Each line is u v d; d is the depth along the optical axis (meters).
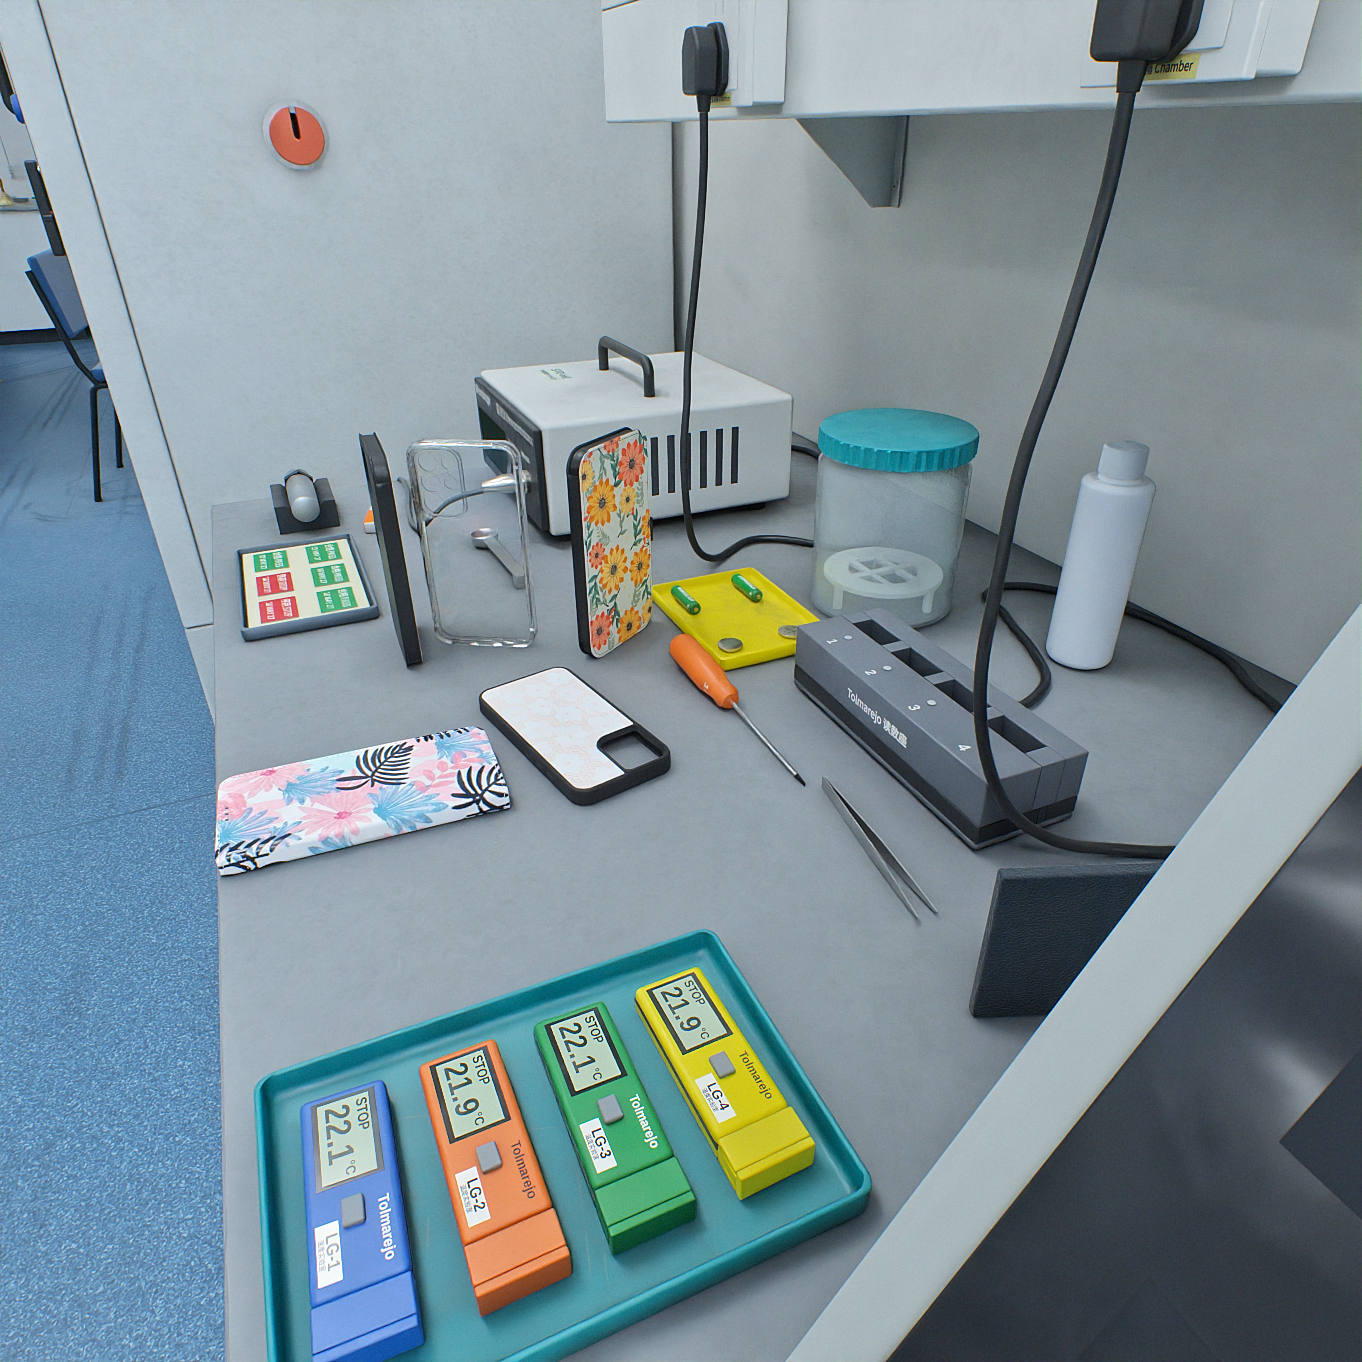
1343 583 0.657
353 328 1.348
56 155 1.128
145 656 2.411
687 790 0.593
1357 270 0.607
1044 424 0.880
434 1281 0.337
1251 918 0.108
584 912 0.500
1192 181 0.696
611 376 1.047
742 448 0.972
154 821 1.831
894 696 0.591
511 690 0.677
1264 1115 0.102
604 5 0.960
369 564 0.907
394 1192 0.350
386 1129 0.373
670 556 0.920
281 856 0.530
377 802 0.558
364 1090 0.387
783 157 1.186
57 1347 1.037
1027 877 0.395
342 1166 0.359
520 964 0.469
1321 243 0.623
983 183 0.886
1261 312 0.670
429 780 0.577
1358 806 0.103
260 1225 0.358
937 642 0.763
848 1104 0.401
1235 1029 0.106
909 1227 0.133
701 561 0.909
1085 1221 0.113
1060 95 0.477
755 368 1.370
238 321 1.285
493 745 0.637
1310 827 0.107
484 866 0.532
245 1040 0.431
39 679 2.312
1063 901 0.402
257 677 0.719
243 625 0.771
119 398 1.270
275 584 0.846
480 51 1.256
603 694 0.695
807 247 1.180
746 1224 0.354
